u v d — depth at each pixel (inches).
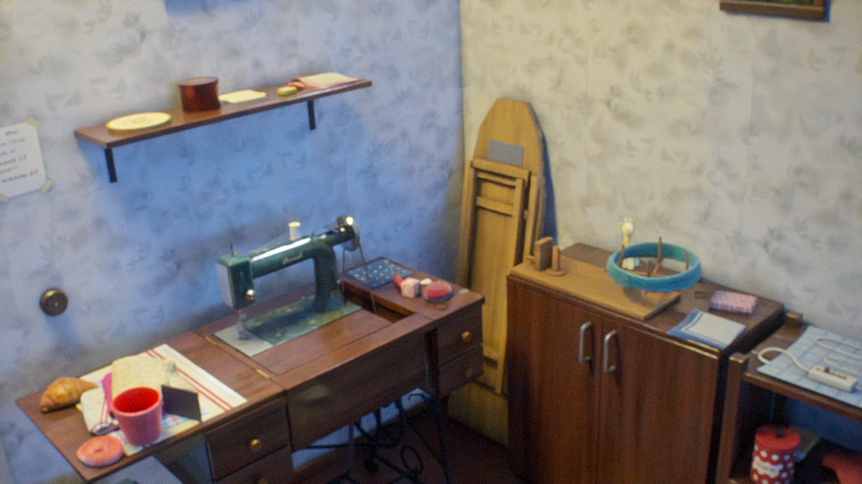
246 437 77.71
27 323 83.82
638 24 94.37
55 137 81.42
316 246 91.24
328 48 100.88
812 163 84.11
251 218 99.32
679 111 93.79
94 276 87.66
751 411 90.87
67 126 81.98
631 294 92.68
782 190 87.38
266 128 97.75
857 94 78.74
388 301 96.09
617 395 92.96
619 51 97.27
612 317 90.35
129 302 91.13
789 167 86.08
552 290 96.18
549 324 97.58
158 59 86.77
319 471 115.64
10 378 83.86
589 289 94.43
